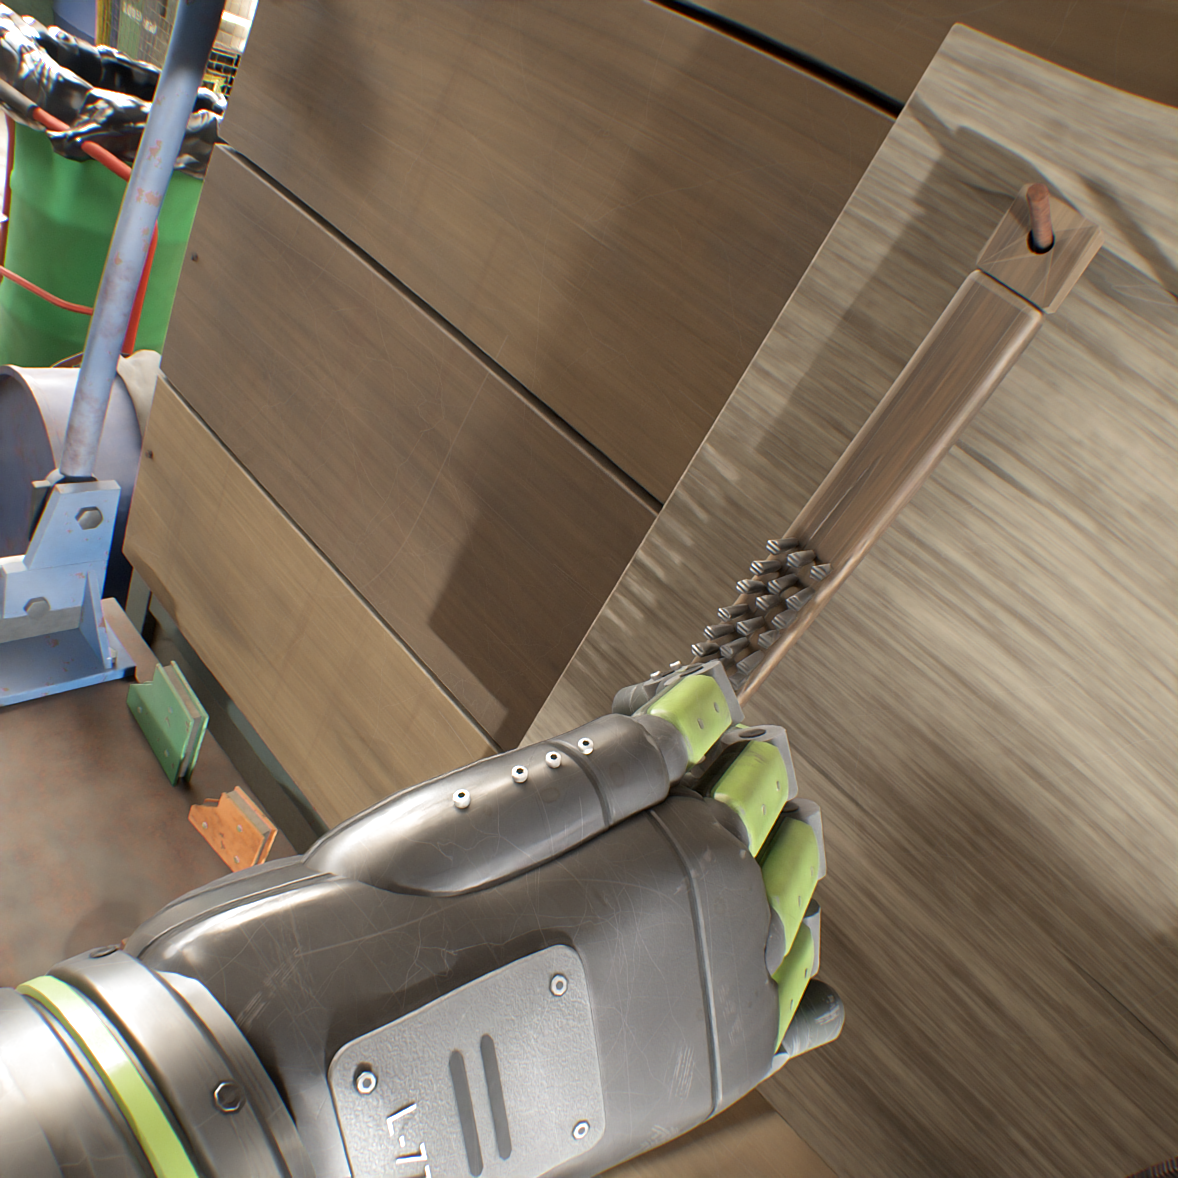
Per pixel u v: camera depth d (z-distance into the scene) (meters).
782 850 0.178
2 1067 0.081
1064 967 0.294
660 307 0.407
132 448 1.131
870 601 0.314
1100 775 0.276
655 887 0.134
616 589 0.385
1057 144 0.245
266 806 0.793
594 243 0.423
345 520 0.591
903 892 0.328
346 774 0.651
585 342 0.438
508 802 0.131
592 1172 0.134
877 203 0.285
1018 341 0.254
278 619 0.667
